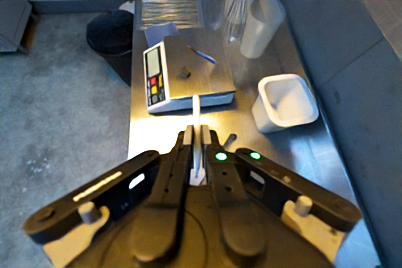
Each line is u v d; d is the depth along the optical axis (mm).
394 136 356
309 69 580
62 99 1591
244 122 607
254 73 687
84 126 1507
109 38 1095
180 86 532
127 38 1125
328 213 59
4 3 1530
